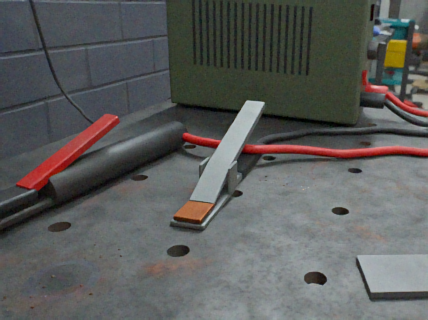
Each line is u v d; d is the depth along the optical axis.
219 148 0.401
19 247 0.290
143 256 0.288
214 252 0.297
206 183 0.364
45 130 0.867
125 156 0.400
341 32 0.569
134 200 0.364
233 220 0.342
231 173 0.373
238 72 0.623
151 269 0.275
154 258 0.287
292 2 0.572
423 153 0.511
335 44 0.576
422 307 0.255
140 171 0.424
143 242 0.304
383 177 0.446
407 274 0.278
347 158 0.495
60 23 0.868
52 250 0.288
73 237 0.305
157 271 0.273
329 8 0.563
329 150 0.483
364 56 0.592
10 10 0.757
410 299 0.262
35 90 0.831
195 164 0.450
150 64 1.192
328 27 0.571
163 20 1.225
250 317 0.239
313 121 0.640
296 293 0.261
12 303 0.238
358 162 0.485
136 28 1.110
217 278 0.270
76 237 0.305
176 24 0.623
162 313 0.238
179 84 0.653
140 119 0.597
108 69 1.027
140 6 1.114
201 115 0.636
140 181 0.402
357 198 0.394
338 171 0.455
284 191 0.399
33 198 0.319
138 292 0.253
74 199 0.360
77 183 0.350
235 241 0.312
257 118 0.454
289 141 0.542
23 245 0.292
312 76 0.598
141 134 0.437
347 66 0.581
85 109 0.970
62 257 0.282
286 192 0.397
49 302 0.241
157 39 1.209
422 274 0.279
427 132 0.593
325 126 0.618
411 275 0.277
